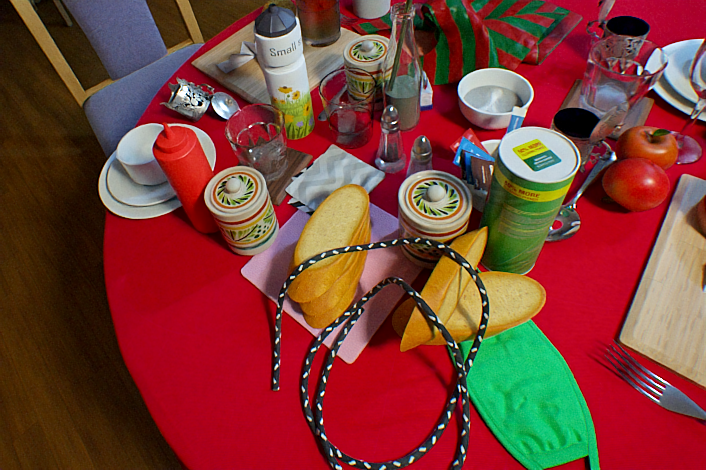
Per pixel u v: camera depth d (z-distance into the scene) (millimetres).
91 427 1222
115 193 697
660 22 767
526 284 485
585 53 750
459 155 588
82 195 1792
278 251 605
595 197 579
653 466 402
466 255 465
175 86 804
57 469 1170
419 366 487
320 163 691
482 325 457
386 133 615
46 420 1255
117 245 662
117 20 1370
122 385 1281
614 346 467
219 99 783
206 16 2521
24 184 1892
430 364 487
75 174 1877
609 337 473
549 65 747
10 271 1611
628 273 512
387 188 645
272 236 599
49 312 1475
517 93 680
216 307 573
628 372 446
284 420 476
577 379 454
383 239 589
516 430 429
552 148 427
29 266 1611
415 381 479
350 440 454
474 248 479
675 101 639
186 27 1513
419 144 552
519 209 440
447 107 726
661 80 672
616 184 532
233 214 536
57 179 1877
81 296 1493
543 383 448
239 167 586
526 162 421
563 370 455
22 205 1815
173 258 631
